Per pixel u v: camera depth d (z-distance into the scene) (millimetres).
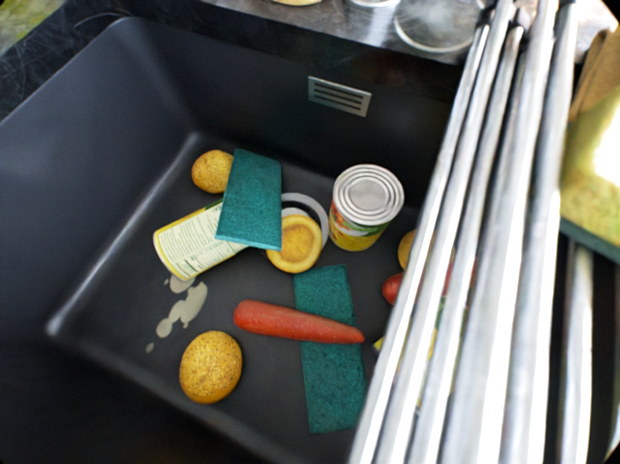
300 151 355
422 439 87
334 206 271
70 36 232
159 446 223
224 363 269
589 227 112
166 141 374
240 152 367
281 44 222
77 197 288
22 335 283
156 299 328
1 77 202
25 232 256
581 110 141
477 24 170
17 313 278
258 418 277
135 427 232
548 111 120
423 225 117
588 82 150
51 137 247
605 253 117
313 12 208
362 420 91
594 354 172
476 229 113
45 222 269
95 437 204
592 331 178
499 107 139
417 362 81
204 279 337
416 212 357
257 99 298
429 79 196
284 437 270
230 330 312
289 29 207
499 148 147
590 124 114
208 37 250
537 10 137
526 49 171
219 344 279
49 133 245
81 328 317
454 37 191
